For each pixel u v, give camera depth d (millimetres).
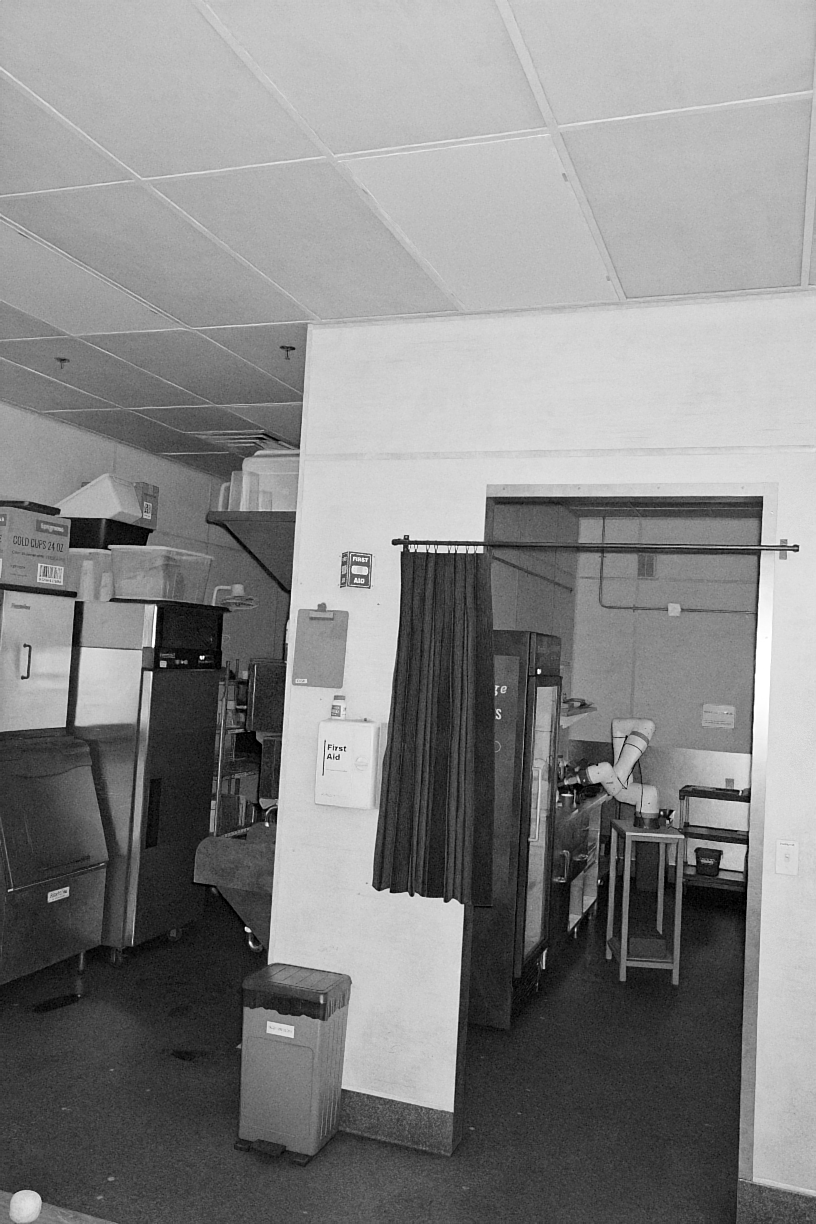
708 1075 4609
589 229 3085
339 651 3997
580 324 3756
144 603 5663
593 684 9012
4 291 3967
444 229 3148
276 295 3843
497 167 2737
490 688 3717
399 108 2483
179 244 3410
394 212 3048
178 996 5226
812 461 3453
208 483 7931
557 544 3646
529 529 7382
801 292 3496
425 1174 3589
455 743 3745
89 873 5417
